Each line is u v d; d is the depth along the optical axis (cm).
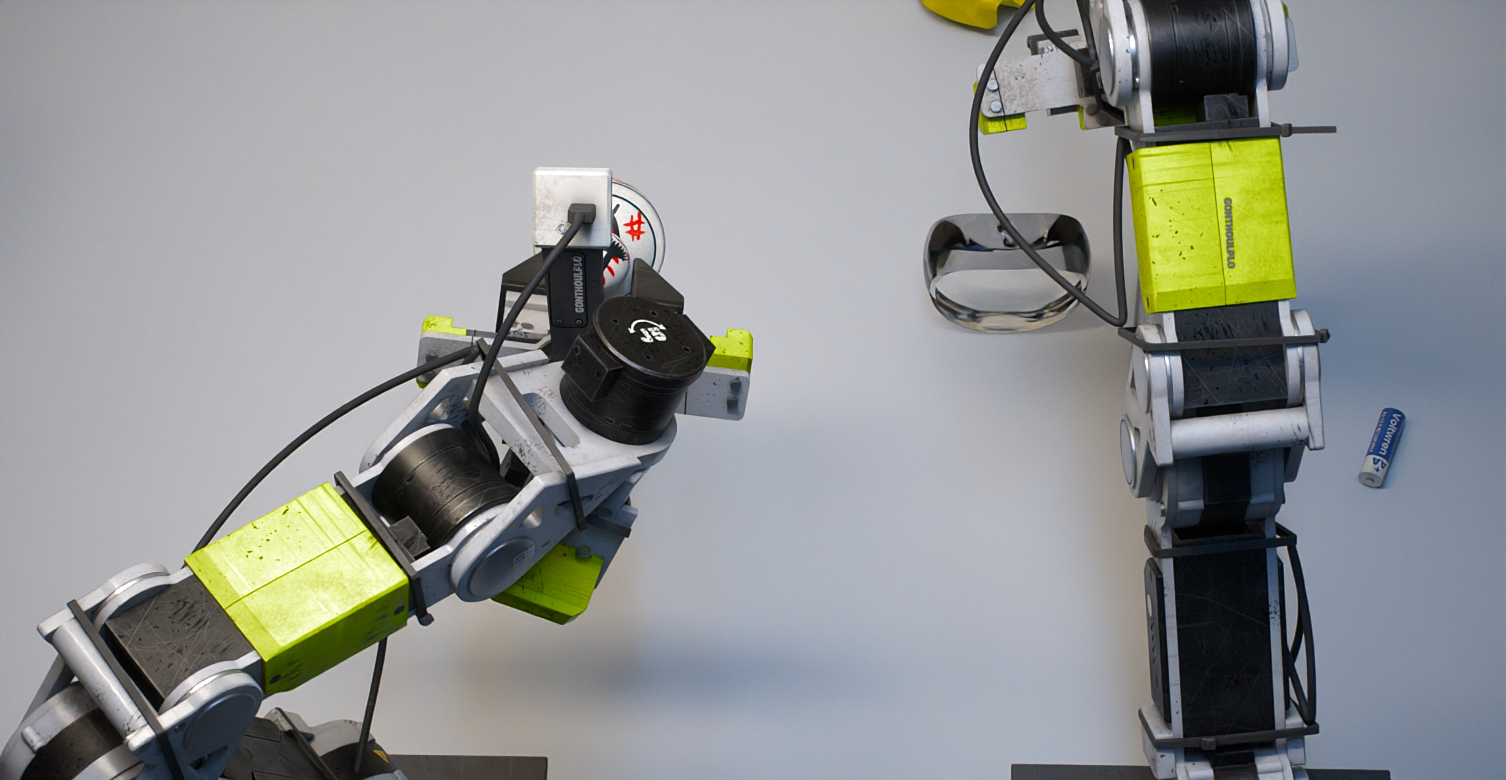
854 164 220.6
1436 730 199.9
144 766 155.6
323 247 217.8
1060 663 202.3
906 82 223.9
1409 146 220.8
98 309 215.6
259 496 208.7
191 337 214.5
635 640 203.4
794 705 201.1
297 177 220.6
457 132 222.2
